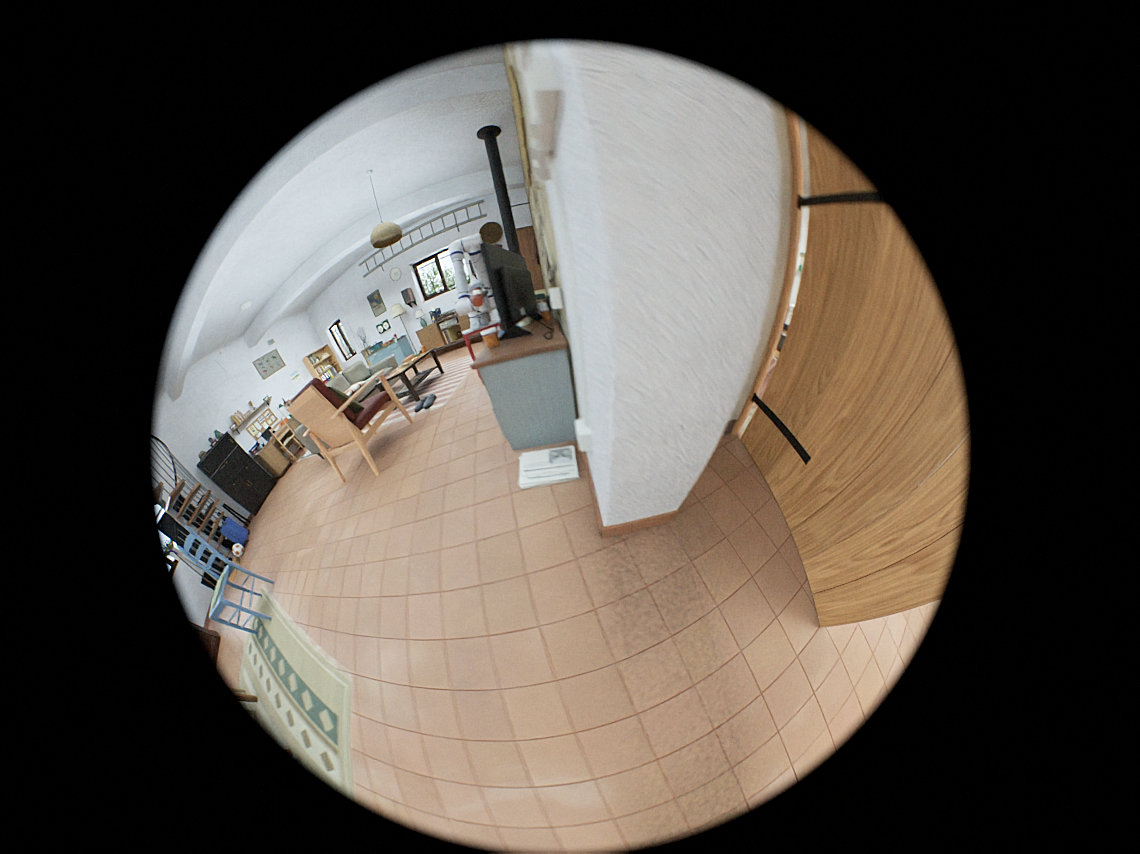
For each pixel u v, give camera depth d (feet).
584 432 2.061
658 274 0.552
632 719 0.802
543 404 3.101
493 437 4.179
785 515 1.782
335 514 3.149
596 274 0.655
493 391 2.842
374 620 1.592
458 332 12.112
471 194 4.775
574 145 0.247
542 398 3.021
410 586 2.048
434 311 10.843
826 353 0.962
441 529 2.734
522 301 3.037
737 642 1.065
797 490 1.609
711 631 1.266
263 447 4.416
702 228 0.386
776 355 5.482
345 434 3.452
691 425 1.148
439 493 3.268
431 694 1.003
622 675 1.185
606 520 2.060
